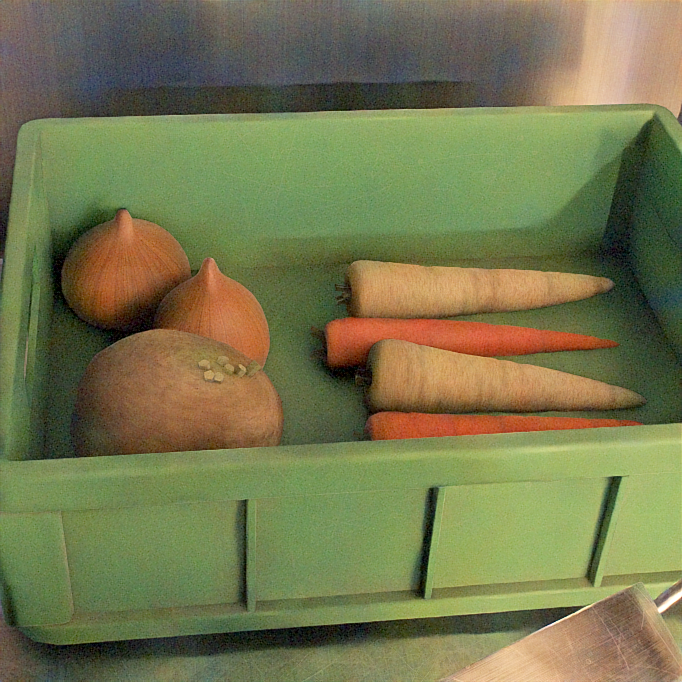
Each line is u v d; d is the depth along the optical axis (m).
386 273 0.783
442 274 0.795
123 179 0.789
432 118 0.790
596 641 0.414
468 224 0.844
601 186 0.838
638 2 0.854
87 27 0.816
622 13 0.858
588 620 0.416
